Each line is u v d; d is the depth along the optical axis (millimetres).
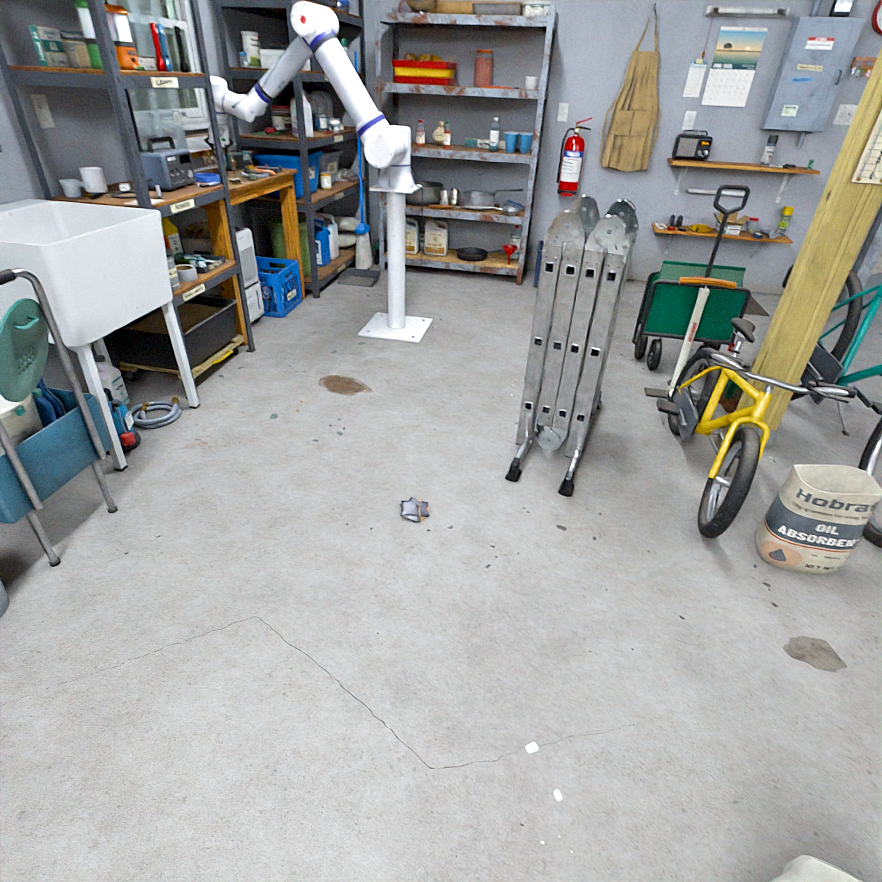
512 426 2491
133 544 1789
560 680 1439
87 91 2347
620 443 2406
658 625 1598
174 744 1266
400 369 2933
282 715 1333
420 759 1259
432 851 1110
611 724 1345
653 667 1482
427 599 1646
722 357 1776
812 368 2413
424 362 3016
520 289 4142
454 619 1589
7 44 1993
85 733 1279
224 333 2814
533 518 1970
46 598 1596
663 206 4125
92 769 1215
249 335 2986
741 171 3900
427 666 1459
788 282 2159
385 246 4747
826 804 1212
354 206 4618
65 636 1493
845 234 1926
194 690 1378
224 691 1378
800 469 1744
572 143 3887
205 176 2785
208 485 2056
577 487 2132
